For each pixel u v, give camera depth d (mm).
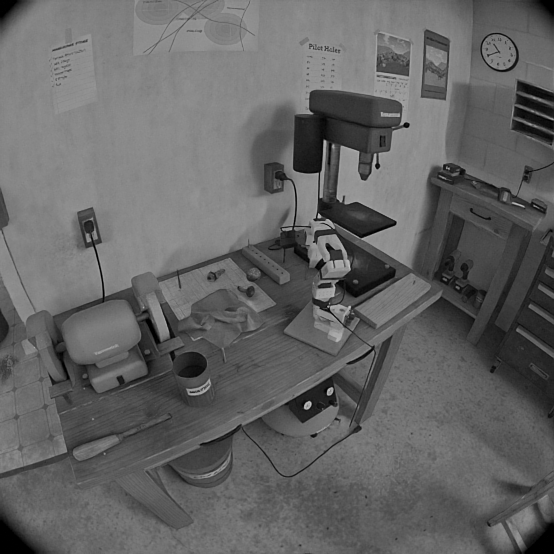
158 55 742
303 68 1022
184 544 969
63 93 640
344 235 1341
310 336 862
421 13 1161
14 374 1577
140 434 607
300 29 929
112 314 659
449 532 959
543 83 1219
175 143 917
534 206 1519
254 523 1086
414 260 2206
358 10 995
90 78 665
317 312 866
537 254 1661
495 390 1604
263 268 1110
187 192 1024
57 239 824
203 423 648
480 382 1670
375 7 1023
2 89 518
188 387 634
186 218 1067
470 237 2092
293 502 1176
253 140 1068
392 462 1319
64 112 670
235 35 829
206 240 1157
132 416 643
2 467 1036
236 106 968
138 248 1011
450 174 1695
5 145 600
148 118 828
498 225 1561
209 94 896
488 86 1550
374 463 1324
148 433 612
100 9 566
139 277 711
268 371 777
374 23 1067
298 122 890
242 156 1076
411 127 1517
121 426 617
